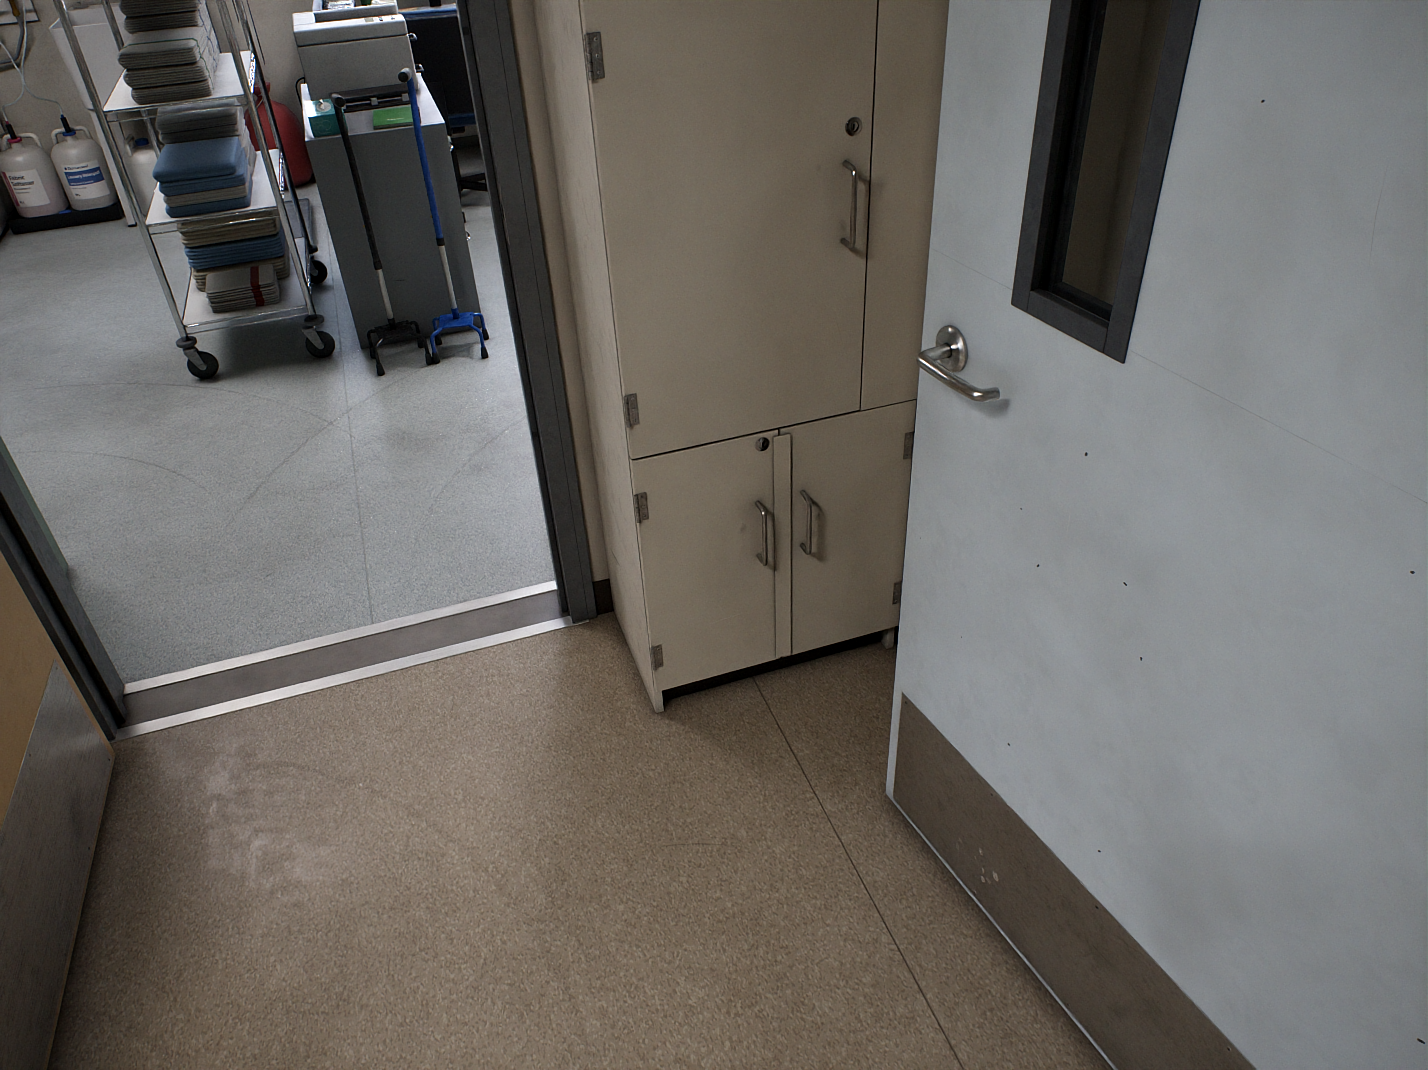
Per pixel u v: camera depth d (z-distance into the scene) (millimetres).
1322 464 955
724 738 2189
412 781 2133
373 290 3689
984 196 1257
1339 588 978
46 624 2066
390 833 2029
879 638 2403
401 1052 1677
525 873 1941
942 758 1782
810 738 2178
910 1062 1627
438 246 3678
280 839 2029
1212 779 1208
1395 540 913
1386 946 1055
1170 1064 1453
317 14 3852
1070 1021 1668
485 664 2406
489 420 3325
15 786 1760
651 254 1648
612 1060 1651
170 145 3521
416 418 3357
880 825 1992
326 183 3445
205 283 3764
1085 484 1251
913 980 1736
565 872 1938
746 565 2077
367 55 3668
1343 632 989
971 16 1185
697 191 1616
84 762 2050
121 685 2379
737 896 1881
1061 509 1304
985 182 1248
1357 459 922
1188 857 1288
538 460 2283
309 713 2304
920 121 1673
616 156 1545
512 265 1986
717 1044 1664
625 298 1675
